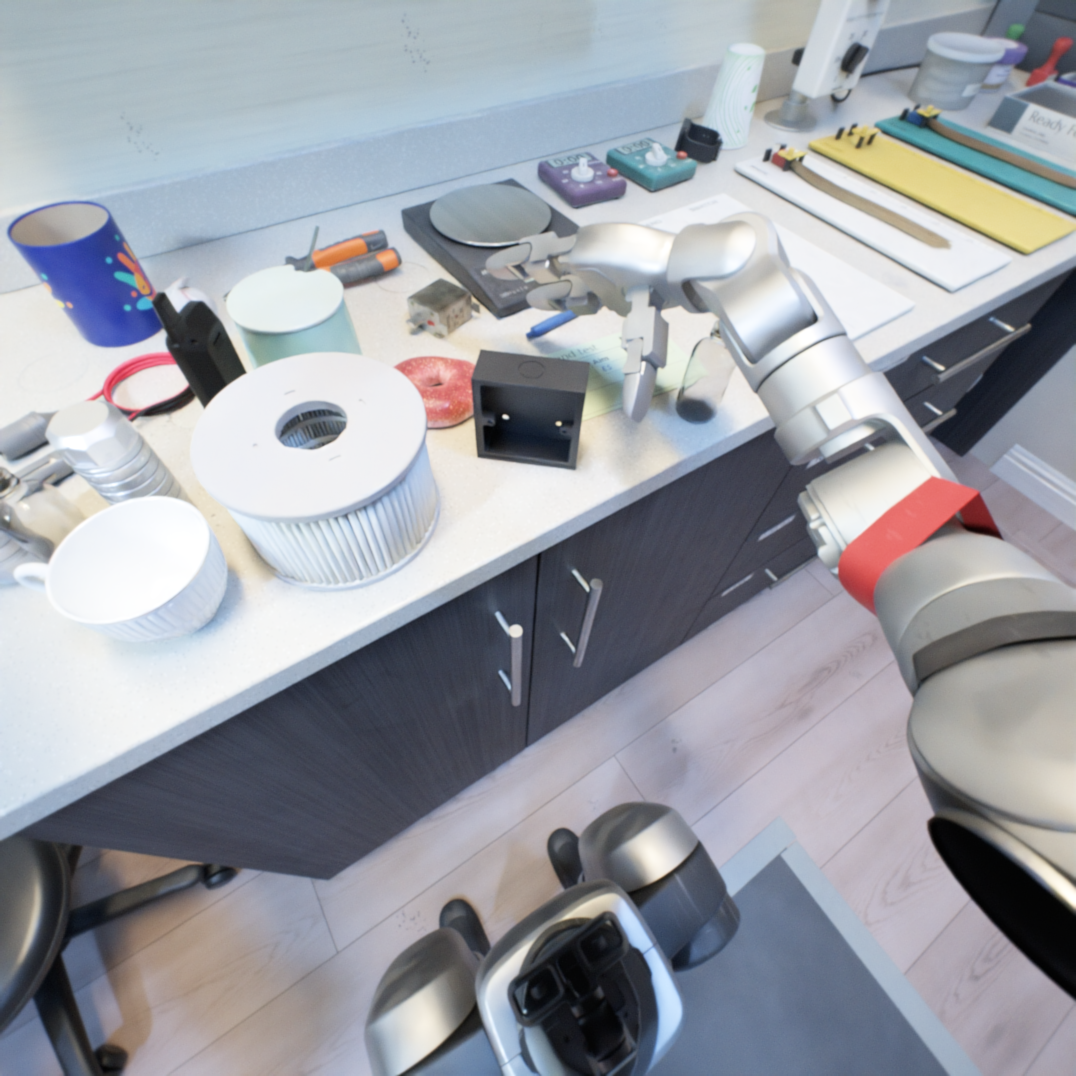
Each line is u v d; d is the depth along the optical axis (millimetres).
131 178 589
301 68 601
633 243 381
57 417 336
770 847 1107
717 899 465
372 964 986
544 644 689
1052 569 1508
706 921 451
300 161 647
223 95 582
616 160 773
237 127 607
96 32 504
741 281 339
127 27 512
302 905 1032
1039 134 872
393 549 390
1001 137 904
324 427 412
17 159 533
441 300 552
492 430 487
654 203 741
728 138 833
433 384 518
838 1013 966
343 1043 926
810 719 1257
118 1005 945
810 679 1310
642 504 544
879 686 1306
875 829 1133
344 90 636
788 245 671
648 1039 335
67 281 483
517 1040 365
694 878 466
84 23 496
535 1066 337
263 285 472
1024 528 1585
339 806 699
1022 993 990
